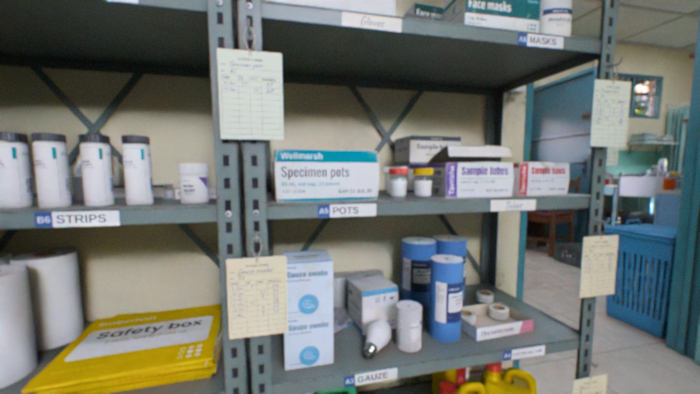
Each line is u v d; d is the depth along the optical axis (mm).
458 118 1088
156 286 916
